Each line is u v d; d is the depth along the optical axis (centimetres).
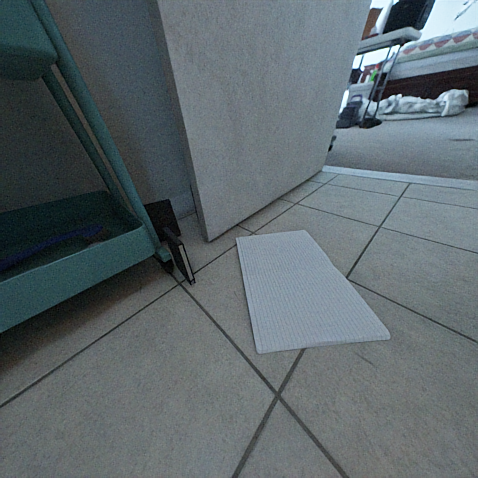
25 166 42.5
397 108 251.7
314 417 25.2
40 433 26.3
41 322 39.1
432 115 235.3
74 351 33.9
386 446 23.4
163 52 31.4
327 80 71.0
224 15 34.9
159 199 66.3
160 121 56.7
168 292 42.7
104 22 42.6
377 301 38.2
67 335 36.4
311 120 74.2
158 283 45.1
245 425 24.9
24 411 28.2
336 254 50.0
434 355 30.6
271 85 50.1
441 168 97.3
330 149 148.6
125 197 58.2
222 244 56.6
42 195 45.9
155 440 24.6
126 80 48.2
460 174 89.1
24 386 30.6
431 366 29.5
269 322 34.6
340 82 79.6
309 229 60.6
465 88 263.6
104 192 50.9
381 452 23.1
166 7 28.6
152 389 28.5
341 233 57.8
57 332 37.1
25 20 18.6
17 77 33.2
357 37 74.8
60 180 46.9
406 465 22.4
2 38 18.2
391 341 32.2
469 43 251.6
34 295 27.2
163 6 28.3
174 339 34.0
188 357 31.4
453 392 27.2
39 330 37.8
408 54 284.6
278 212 71.7
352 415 25.3
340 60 72.2
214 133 42.2
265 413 25.7
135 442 24.6
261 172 62.5
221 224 57.3
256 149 55.6
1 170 40.7
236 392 27.5
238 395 27.2
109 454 24.1
